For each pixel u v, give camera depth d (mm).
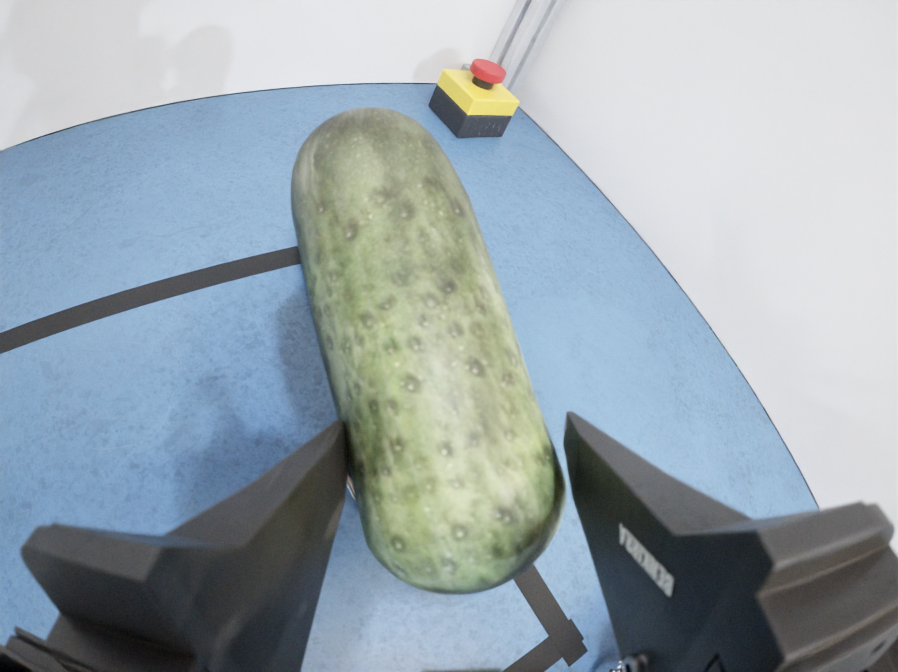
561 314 409
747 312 441
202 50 371
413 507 103
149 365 266
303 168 125
